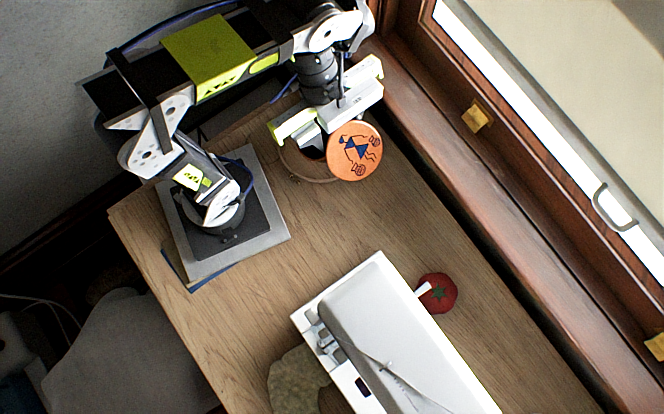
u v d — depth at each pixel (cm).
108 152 135.8
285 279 91.6
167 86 50.5
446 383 59.3
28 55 92.9
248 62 53.6
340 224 93.8
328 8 59.9
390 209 94.2
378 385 59.6
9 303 165.6
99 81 48.9
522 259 74.0
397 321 61.1
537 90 56.2
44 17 88.4
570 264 73.6
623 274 67.6
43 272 164.2
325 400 86.5
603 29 43.7
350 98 66.5
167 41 52.3
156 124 51.0
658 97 42.8
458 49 73.8
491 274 90.9
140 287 166.9
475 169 77.4
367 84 67.0
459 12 59.8
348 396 78.5
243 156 96.1
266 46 55.0
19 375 147.8
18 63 93.0
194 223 91.7
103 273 163.6
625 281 68.1
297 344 88.8
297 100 99.9
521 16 52.1
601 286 72.7
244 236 90.9
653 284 65.1
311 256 92.5
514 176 77.0
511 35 55.4
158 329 117.4
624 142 49.9
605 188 54.8
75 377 115.1
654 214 52.1
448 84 79.3
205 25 54.2
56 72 100.8
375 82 67.1
